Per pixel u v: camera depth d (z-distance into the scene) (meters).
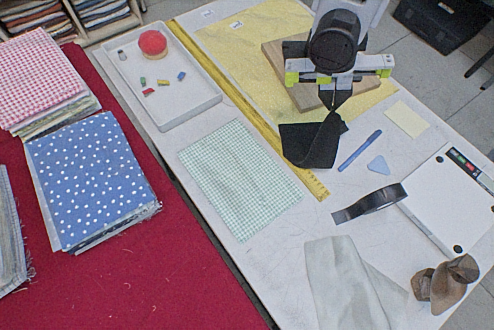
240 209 0.514
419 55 1.821
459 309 1.170
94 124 0.502
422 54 1.827
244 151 0.567
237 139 0.574
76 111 0.555
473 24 1.769
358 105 0.641
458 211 0.517
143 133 1.452
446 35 1.750
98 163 0.471
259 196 0.526
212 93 0.628
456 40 1.720
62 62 0.553
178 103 0.611
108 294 0.443
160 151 0.562
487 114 1.638
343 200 0.538
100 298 0.440
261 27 0.736
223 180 0.538
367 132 0.610
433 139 0.612
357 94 0.648
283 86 0.652
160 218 0.500
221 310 0.443
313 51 0.329
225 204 0.517
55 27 1.523
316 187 0.541
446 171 0.552
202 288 0.455
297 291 0.464
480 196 0.533
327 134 0.506
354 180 0.558
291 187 0.536
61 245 0.416
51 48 0.567
